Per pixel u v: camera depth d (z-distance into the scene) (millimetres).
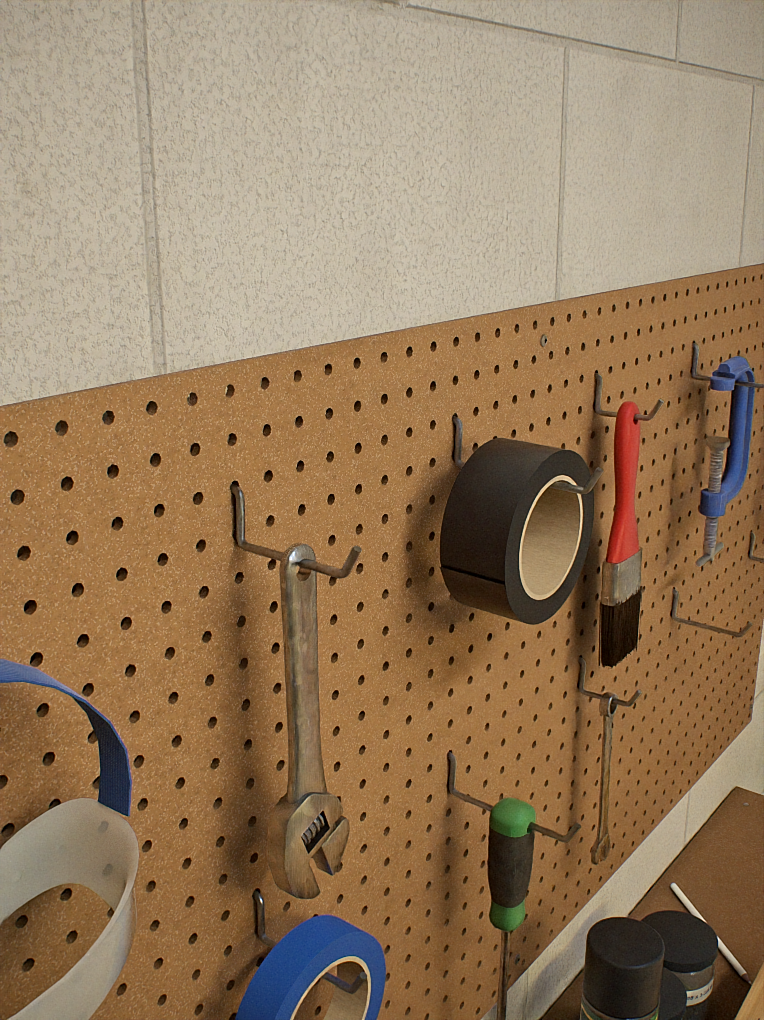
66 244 470
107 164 479
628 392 907
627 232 906
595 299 827
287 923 655
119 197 488
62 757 490
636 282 937
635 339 899
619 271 907
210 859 586
